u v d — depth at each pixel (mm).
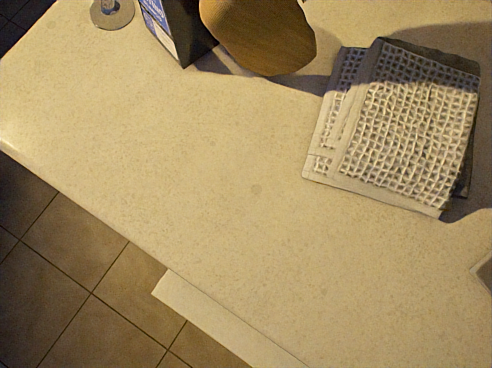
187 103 396
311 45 344
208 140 385
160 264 1172
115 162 378
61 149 380
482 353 335
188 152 381
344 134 355
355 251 358
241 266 352
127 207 366
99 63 407
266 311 342
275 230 362
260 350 351
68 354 1101
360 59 384
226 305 346
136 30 418
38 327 1119
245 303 344
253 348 351
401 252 358
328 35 420
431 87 366
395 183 355
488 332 340
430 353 335
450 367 332
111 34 416
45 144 382
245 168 378
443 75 367
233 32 315
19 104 393
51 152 379
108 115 391
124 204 366
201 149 382
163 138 385
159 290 364
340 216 366
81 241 1187
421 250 359
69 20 420
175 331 1121
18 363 1093
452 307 345
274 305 344
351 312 343
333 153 363
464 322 342
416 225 365
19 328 1117
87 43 413
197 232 360
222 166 378
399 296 347
